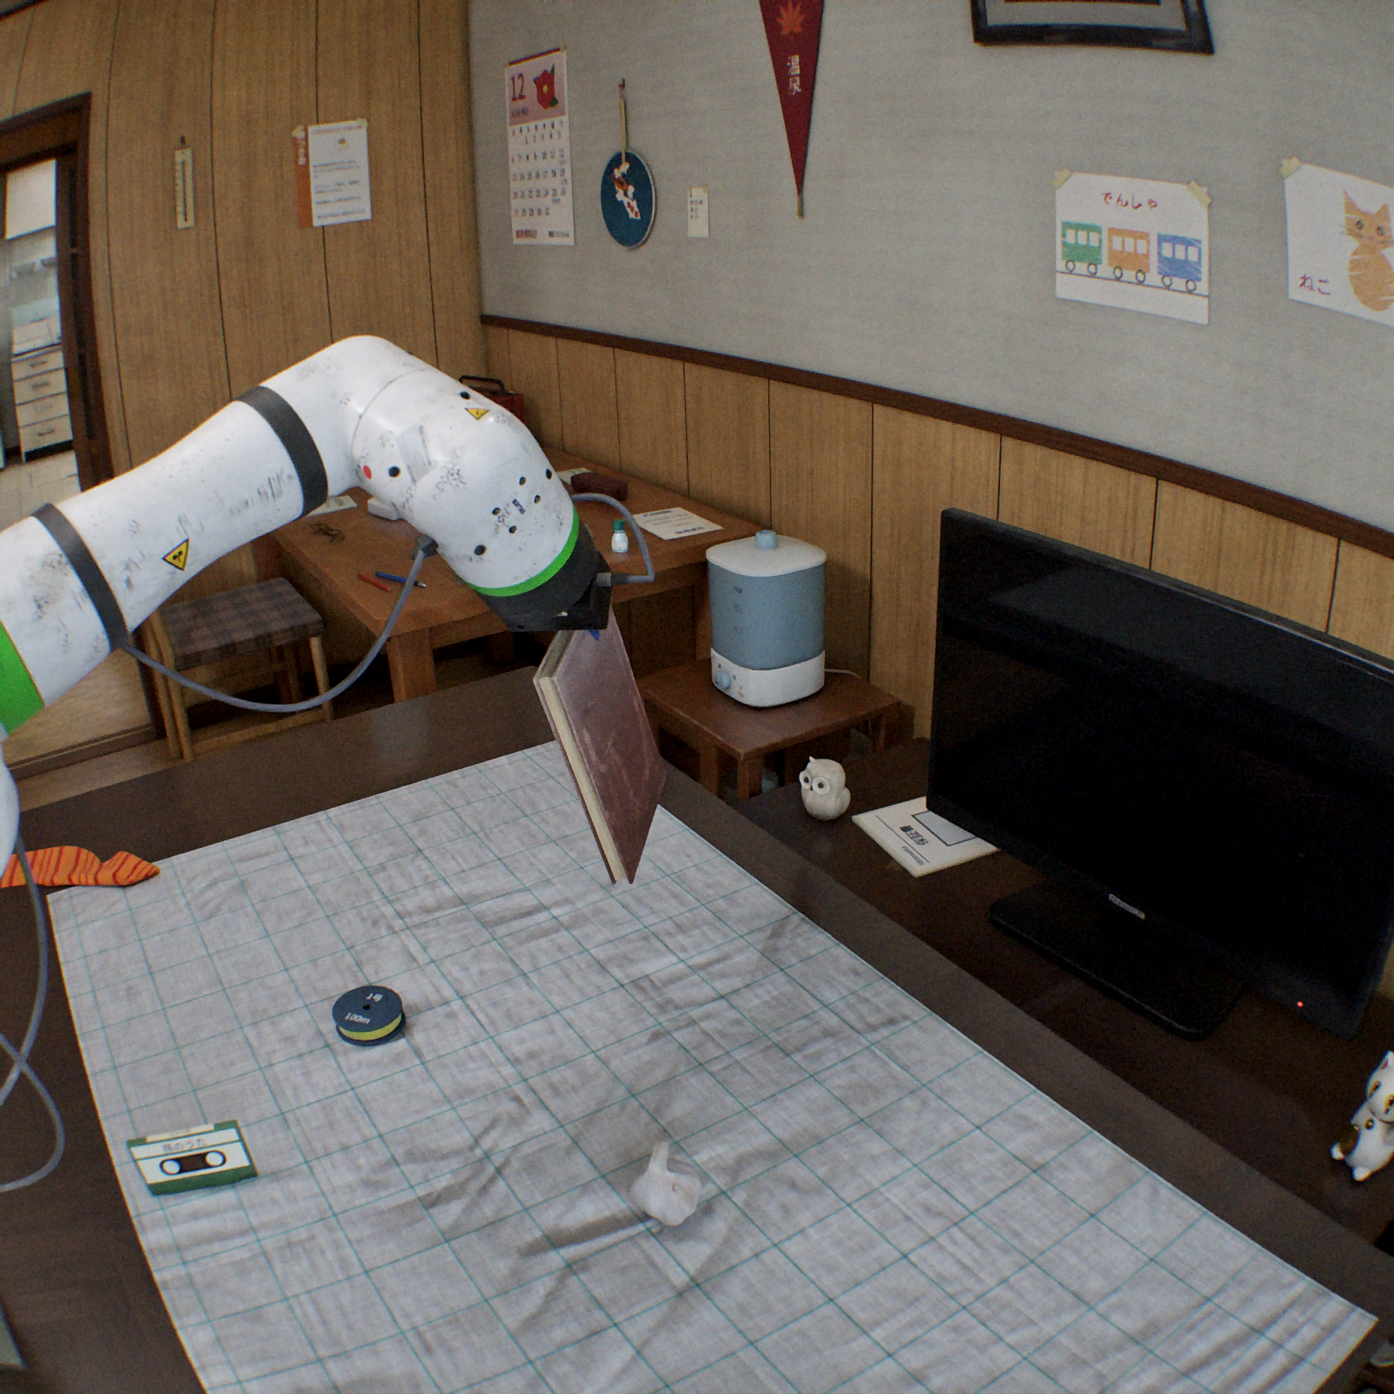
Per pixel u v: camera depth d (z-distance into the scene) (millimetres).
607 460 2984
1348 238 1159
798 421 2269
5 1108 954
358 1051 1074
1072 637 1428
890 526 2124
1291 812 1211
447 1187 916
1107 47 1366
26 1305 717
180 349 2955
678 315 2523
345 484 837
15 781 3078
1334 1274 715
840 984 1152
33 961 1184
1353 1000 1176
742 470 2481
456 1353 755
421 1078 1041
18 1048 1042
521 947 1226
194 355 2985
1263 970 1293
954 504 1964
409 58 2963
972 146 1669
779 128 2045
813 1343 761
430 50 2985
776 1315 788
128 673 3786
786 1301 800
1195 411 1484
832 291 2069
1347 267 1180
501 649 3691
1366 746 1103
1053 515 1777
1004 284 1716
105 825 1470
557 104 2705
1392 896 1107
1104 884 1491
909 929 1592
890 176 1847
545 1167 939
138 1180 894
